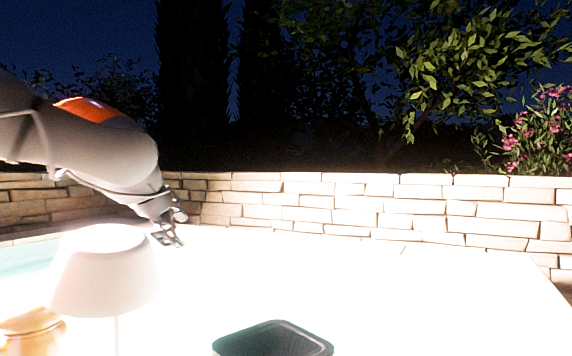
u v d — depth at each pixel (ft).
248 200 9.807
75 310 1.816
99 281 1.838
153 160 1.846
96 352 2.764
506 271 4.939
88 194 10.782
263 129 24.899
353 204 8.575
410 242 8.198
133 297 1.940
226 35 22.299
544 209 6.980
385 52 14.844
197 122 20.912
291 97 25.062
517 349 2.839
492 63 15.342
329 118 21.453
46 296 1.871
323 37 13.812
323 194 8.912
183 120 20.780
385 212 8.296
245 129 25.855
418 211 7.976
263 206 9.644
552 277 6.993
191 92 20.067
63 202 10.104
